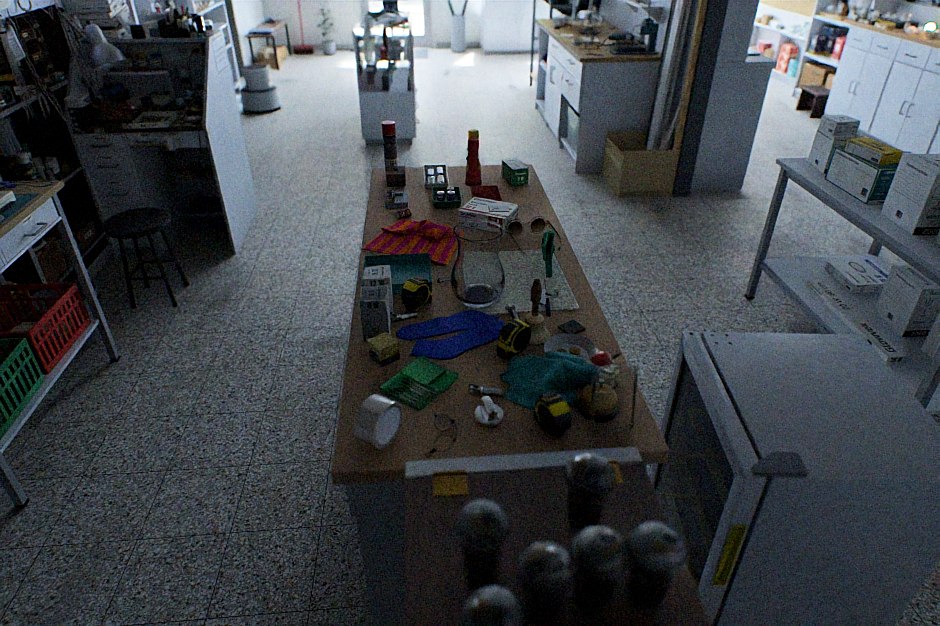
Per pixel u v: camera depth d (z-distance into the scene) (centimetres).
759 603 139.2
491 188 226.4
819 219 416.0
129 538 206.1
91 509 216.0
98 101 334.0
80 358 288.1
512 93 695.9
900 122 504.0
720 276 352.0
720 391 138.3
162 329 307.8
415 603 91.6
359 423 116.4
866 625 142.6
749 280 328.5
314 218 417.3
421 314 160.0
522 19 849.1
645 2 463.9
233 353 291.3
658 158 433.1
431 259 181.9
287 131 578.4
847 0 621.9
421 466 114.0
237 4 742.7
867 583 134.1
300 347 295.3
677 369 161.2
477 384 134.2
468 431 124.4
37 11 321.7
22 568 196.7
